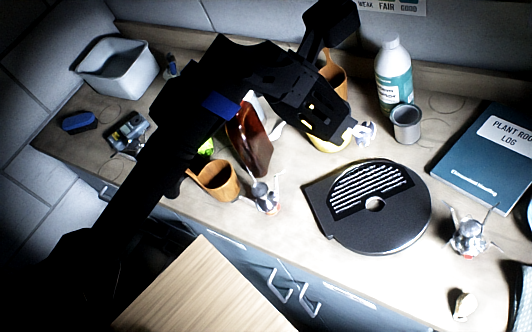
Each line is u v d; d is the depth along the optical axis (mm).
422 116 931
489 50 830
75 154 1229
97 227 459
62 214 1498
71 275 462
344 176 892
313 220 871
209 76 405
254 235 895
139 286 1910
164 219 1234
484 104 900
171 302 900
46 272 472
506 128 835
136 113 1248
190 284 910
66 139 1283
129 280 1849
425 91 967
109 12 1444
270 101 472
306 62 456
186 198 1009
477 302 694
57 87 1363
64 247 491
